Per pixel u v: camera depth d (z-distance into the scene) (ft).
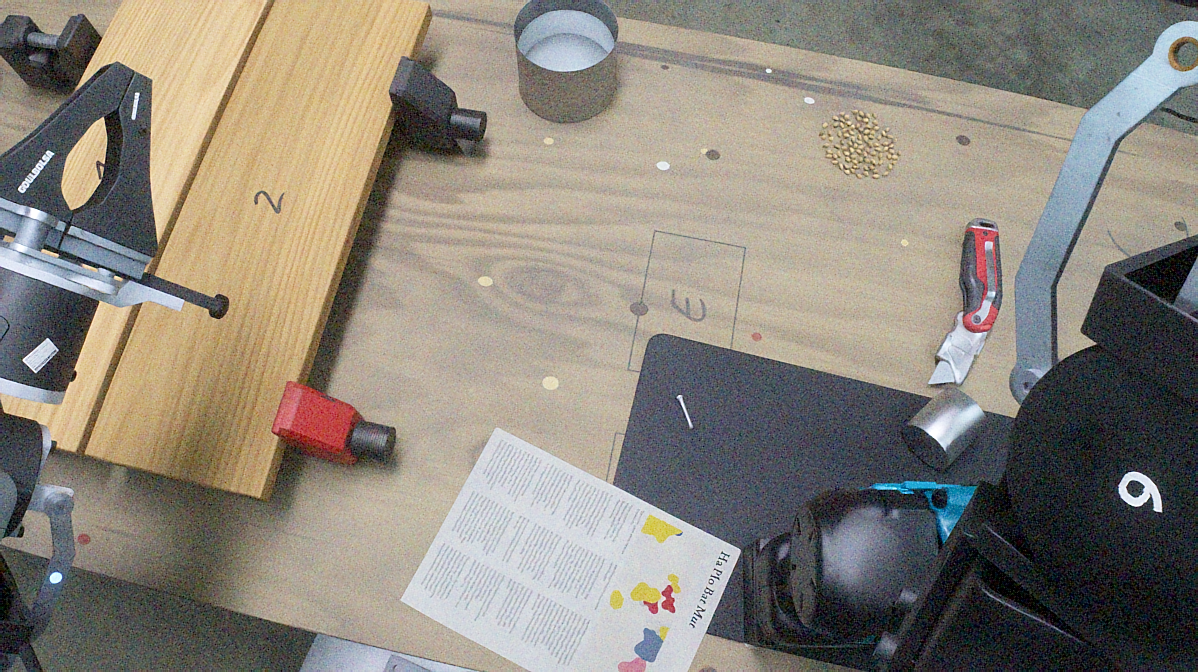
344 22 2.314
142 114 1.228
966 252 2.270
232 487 1.837
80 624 4.179
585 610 1.965
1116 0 5.827
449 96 2.240
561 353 2.206
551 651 1.934
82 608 4.209
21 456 1.126
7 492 1.081
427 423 2.133
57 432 1.878
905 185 2.405
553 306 2.254
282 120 2.192
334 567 1.999
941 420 1.994
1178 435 0.496
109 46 2.290
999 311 2.264
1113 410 0.530
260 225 2.077
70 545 1.191
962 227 2.358
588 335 2.225
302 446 1.902
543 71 2.261
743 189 2.392
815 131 2.468
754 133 2.462
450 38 2.578
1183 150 2.475
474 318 2.239
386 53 2.273
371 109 2.205
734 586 1.986
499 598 1.977
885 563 1.120
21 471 1.120
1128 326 0.504
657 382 2.171
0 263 1.095
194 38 2.297
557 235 2.331
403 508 2.054
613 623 1.955
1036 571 0.606
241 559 2.002
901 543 1.127
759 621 1.767
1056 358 0.615
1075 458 0.557
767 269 2.301
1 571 1.160
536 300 2.260
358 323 2.230
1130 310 0.500
